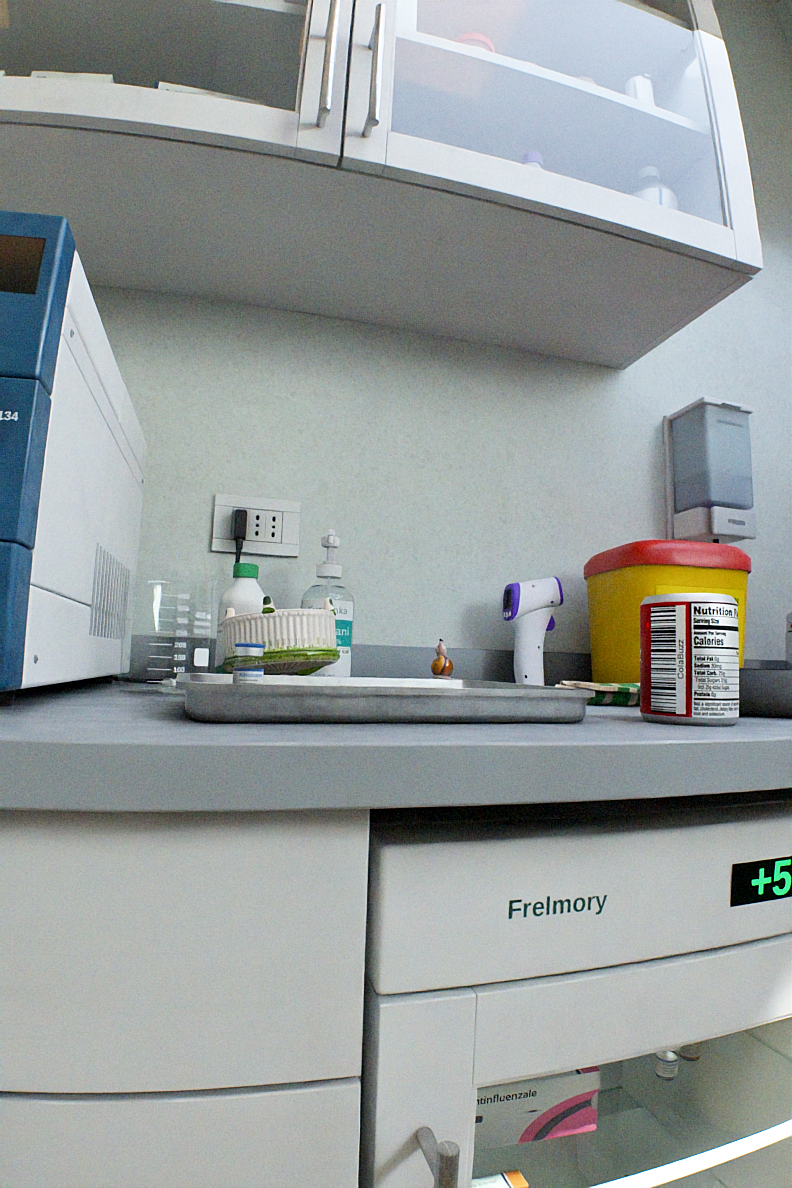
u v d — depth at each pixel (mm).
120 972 263
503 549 970
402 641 914
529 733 341
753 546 1102
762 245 1189
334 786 276
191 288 854
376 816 387
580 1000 346
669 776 322
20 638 344
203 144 593
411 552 930
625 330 928
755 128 1231
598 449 1032
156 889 271
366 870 296
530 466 996
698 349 1111
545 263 777
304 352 915
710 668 410
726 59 786
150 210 688
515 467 989
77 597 472
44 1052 250
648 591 787
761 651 1086
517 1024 334
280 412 897
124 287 848
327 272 815
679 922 367
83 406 447
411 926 324
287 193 665
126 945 265
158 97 564
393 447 938
